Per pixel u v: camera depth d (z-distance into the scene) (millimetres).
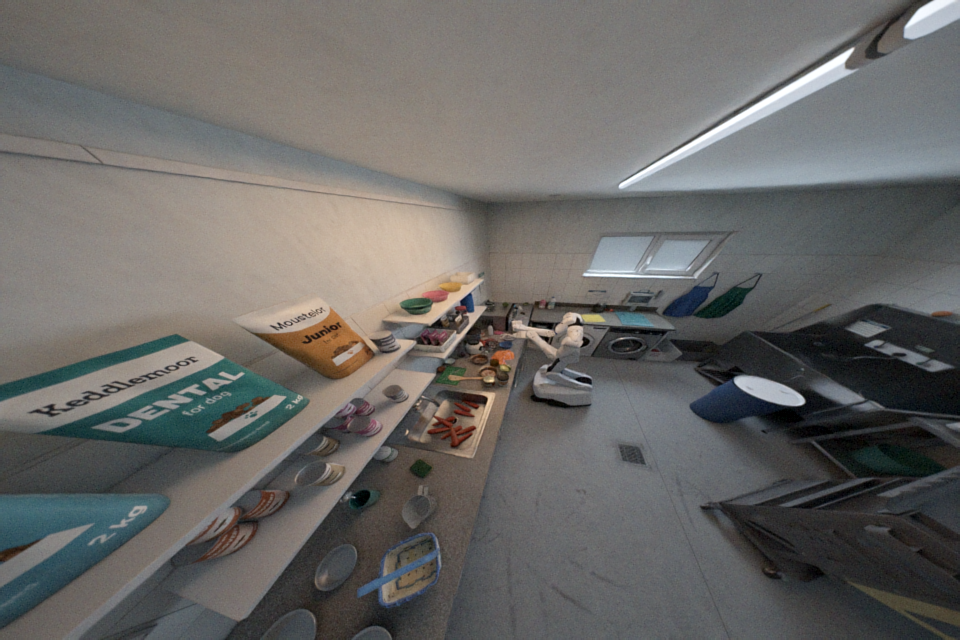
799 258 1926
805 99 355
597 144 543
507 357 1765
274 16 198
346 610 621
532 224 2098
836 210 1617
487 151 579
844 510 925
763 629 966
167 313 393
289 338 466
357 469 644
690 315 2660
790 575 1048
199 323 433
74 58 242
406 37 223
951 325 1406
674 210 1798
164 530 313
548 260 2386
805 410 1578
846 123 449
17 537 230
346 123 406
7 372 280
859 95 346
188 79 279
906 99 361
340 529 788
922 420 1188
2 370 277
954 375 1364
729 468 1592
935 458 1382
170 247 382
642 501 1415
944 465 1349
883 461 1359
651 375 2565
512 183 1049
